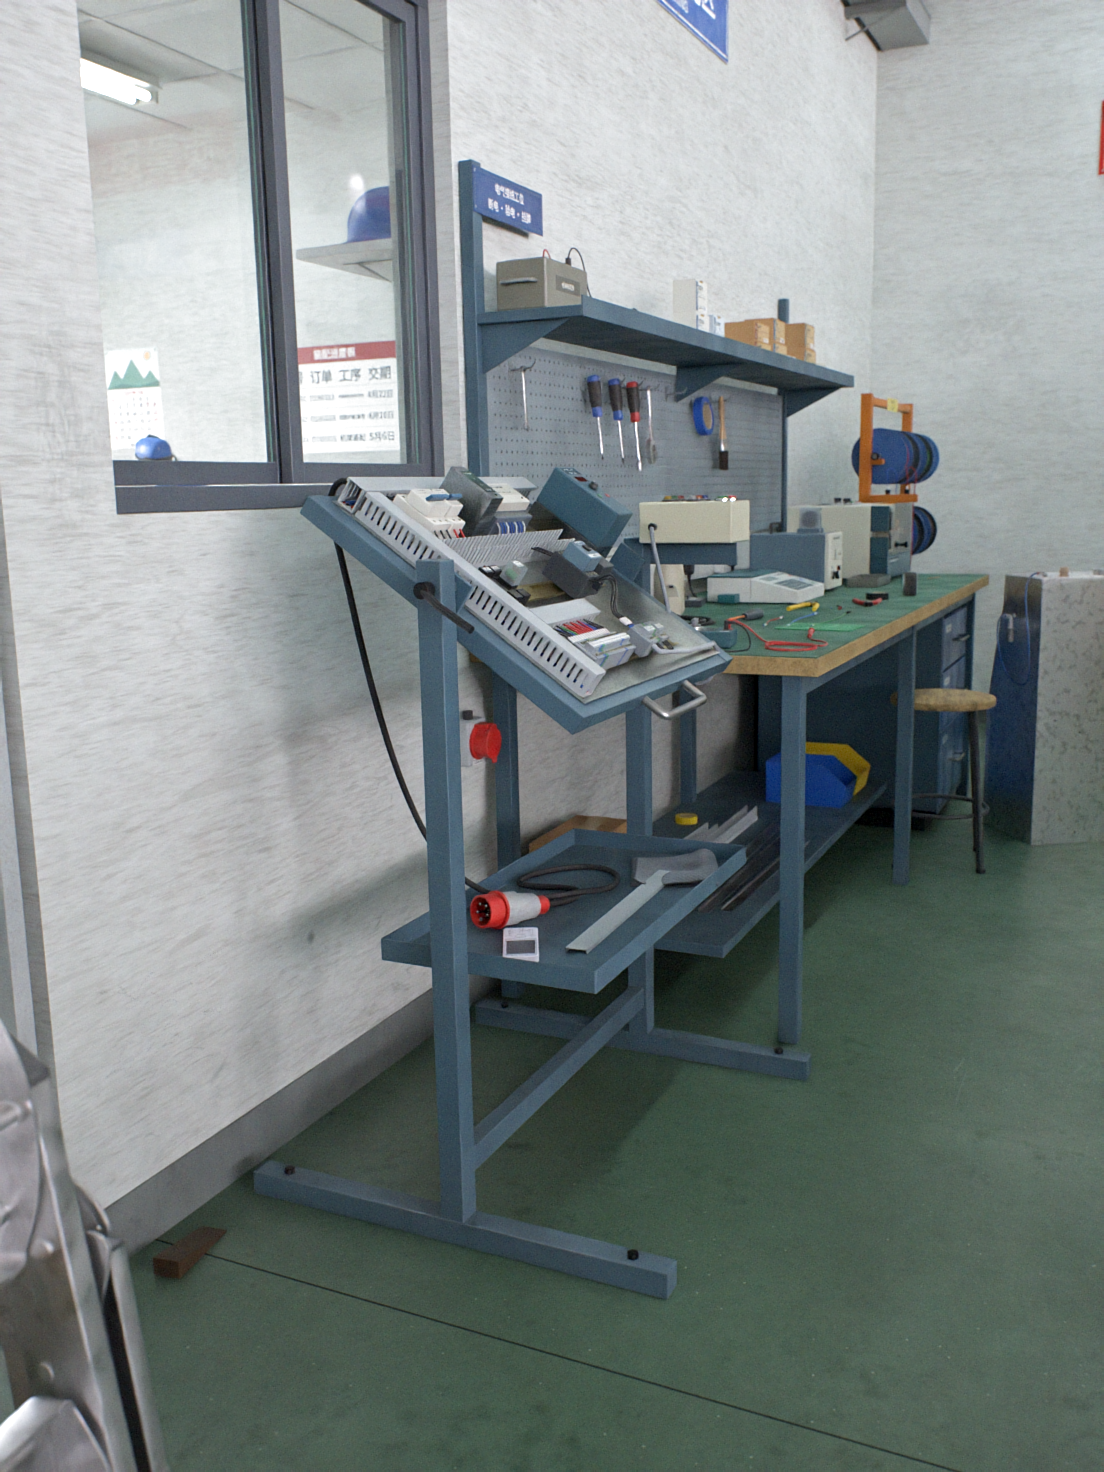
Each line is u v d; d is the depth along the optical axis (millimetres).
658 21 3558
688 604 3560
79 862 1837
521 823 3088
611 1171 2190
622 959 1934
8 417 1682
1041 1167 2175
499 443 2834
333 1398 1654
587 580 2146
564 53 3056
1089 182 5600
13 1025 1755
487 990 2970
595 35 3203
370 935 2526
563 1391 1659
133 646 1907
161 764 1975
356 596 2415
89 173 1780
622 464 3456
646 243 3573
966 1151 2232
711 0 3901
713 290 4087
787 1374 1682
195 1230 2027
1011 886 3682
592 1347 1743
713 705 4325
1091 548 5842
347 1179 2105
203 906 2080
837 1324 1780
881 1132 2303
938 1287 1857
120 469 1972
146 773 1947
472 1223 1971
